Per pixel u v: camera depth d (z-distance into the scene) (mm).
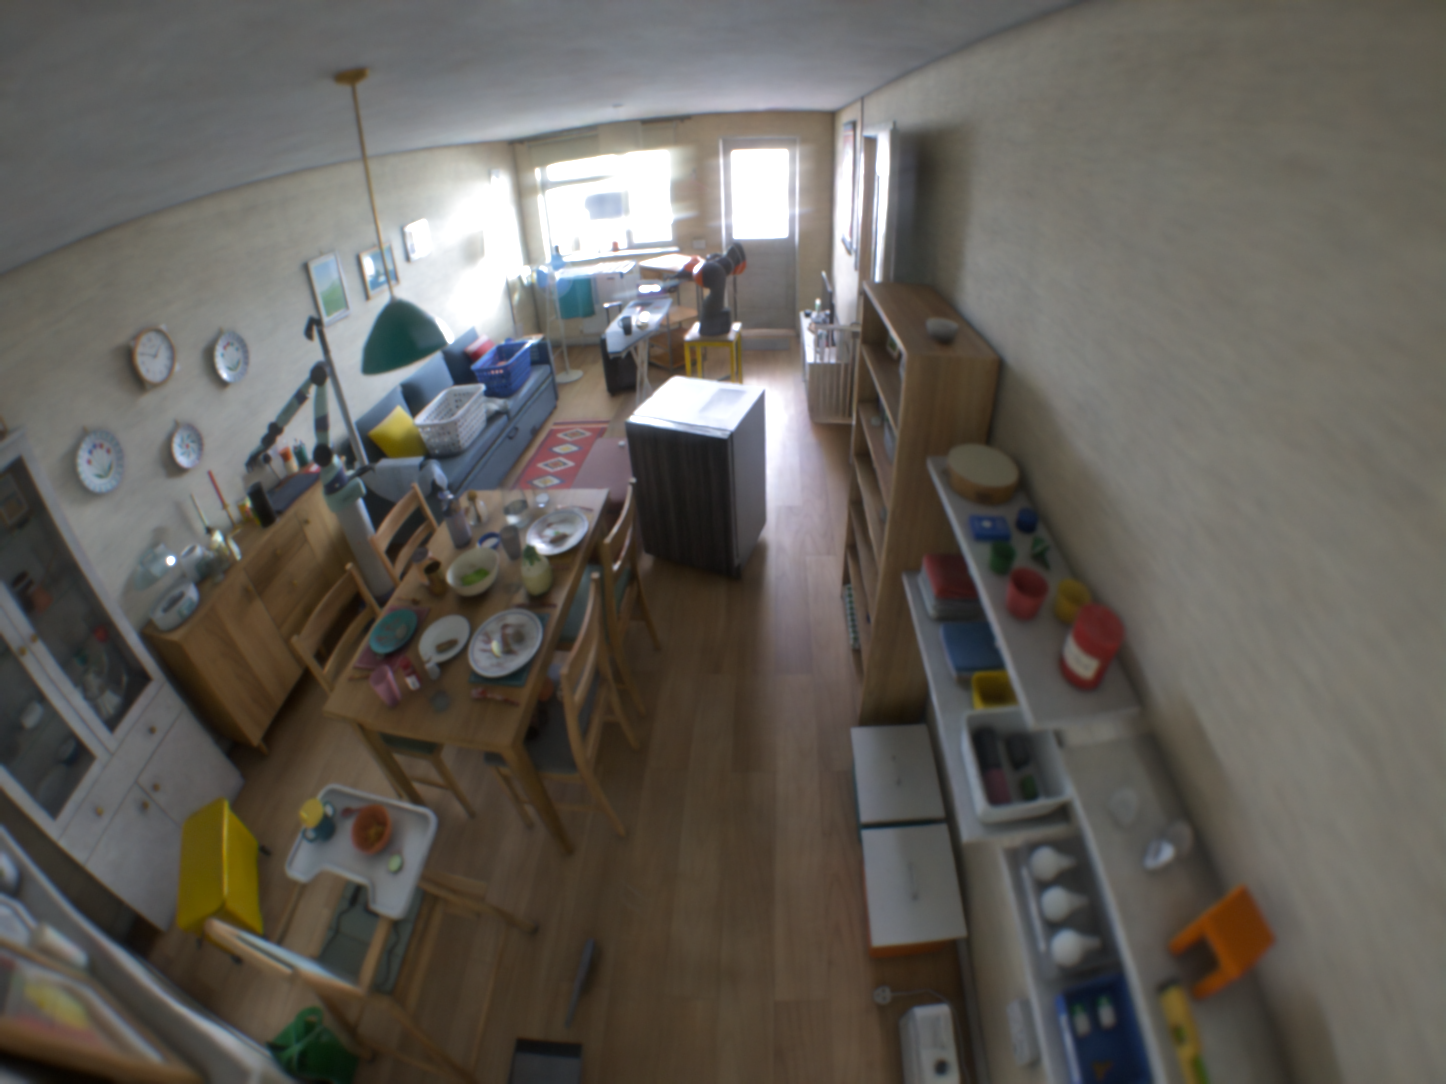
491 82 1632
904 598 1818
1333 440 400
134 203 1050
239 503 2014
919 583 1541
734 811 1960
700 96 3268
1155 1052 394
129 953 957
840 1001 1418
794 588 2938
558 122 3993
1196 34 507
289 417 2025
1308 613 436
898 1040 1309
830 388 4394
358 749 2033
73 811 844
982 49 1287
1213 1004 411
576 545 1997
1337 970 301
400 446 3033
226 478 1984
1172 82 585
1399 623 309
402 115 1780
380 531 1885
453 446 3210
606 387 5076
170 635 1428
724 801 1993
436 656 1536
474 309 4603
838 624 2726
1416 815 256
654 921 1623
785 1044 1321
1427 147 224
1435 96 199
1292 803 425
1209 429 618
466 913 1312
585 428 4473
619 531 1904
